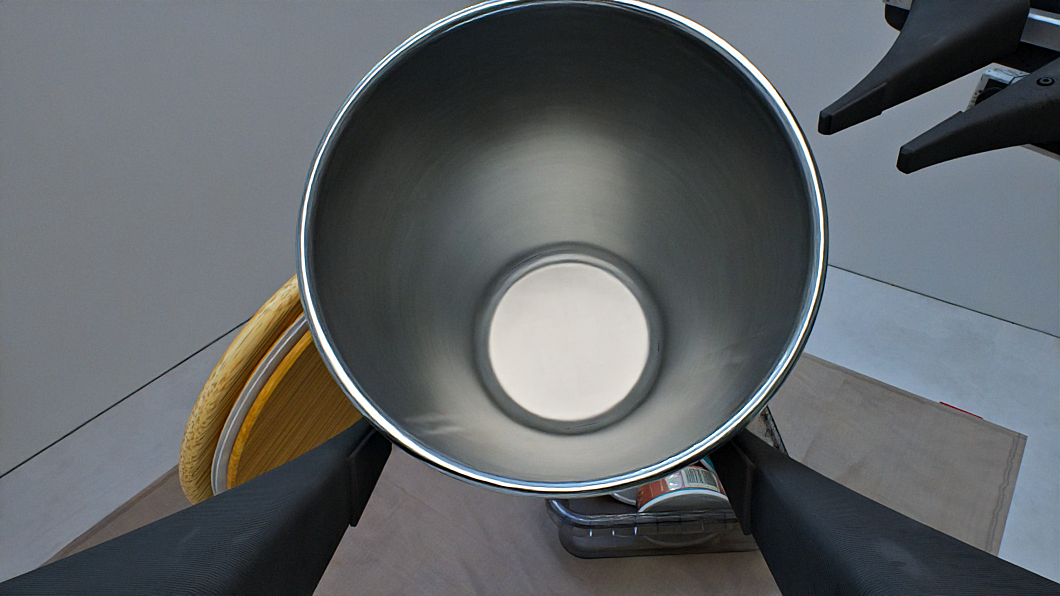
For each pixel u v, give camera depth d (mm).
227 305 756
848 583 73
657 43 122
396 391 122
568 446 161
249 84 687
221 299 747
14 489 613
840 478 597
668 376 188
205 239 706
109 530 577
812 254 106
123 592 66
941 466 605
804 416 653
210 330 750
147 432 660
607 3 118
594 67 134
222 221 715
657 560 542
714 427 102
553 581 530
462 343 200
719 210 145
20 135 545
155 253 668
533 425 206
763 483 100
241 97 685
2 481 620
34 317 600
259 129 713
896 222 765
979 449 618
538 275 220
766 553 98
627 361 212
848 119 231
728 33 765
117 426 667
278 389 146
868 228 787
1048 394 669
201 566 71
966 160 693
